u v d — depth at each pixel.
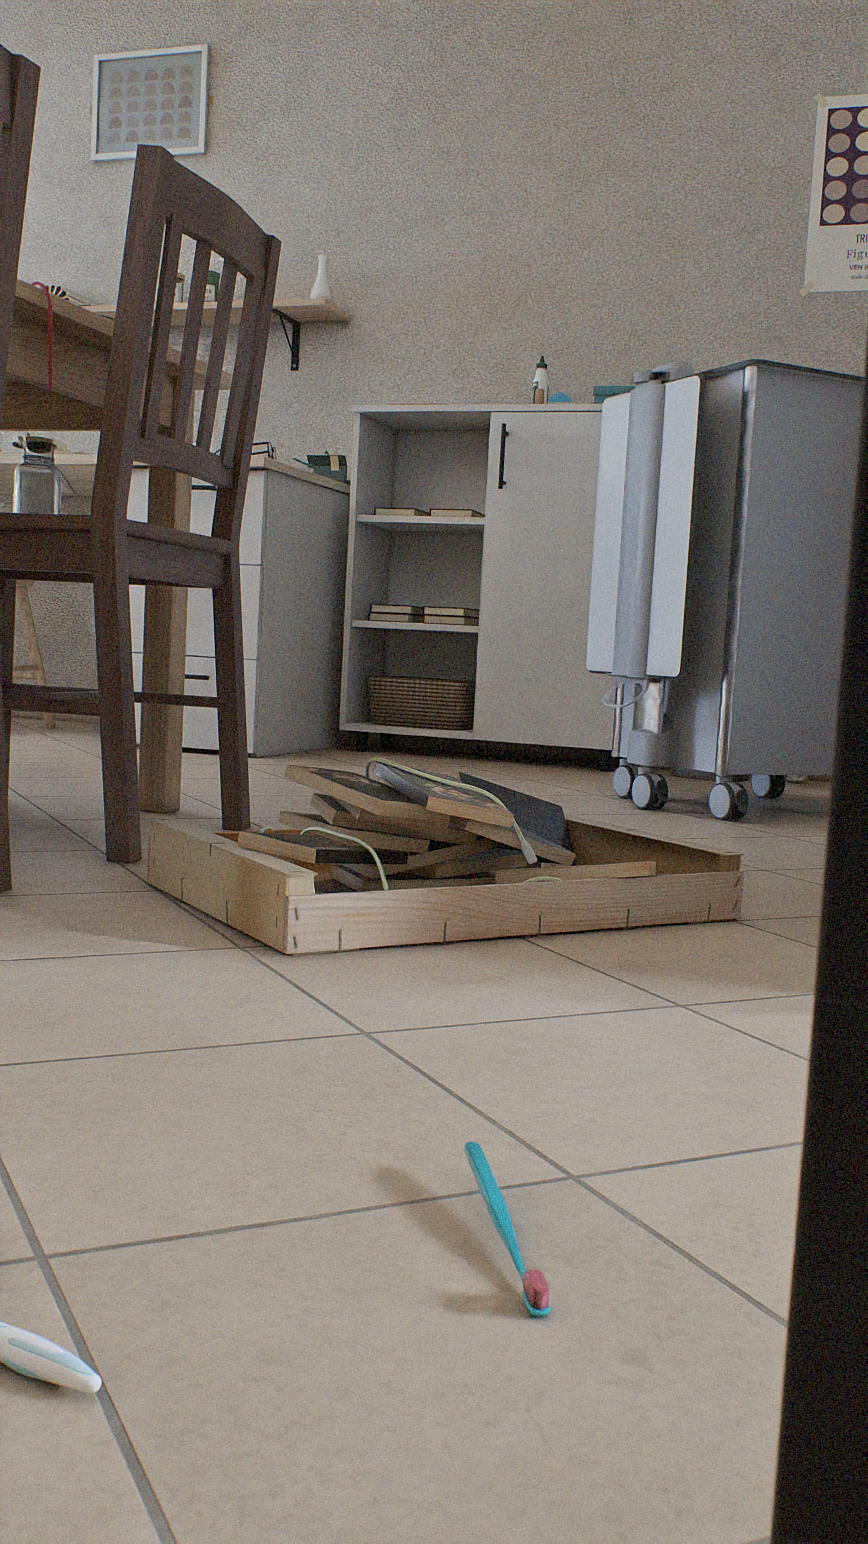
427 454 3.975
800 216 3.630
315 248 4.068
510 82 3.849
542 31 3.810
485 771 3.435
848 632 0.275
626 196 3.770
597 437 3.512
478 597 3.958
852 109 3.569
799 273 3.641
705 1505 0.500
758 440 2.595
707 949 1.462
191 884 1.534
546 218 3.844
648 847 1.770
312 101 4.038
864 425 0.272
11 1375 0.562
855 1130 0.282
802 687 2.705
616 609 2.786
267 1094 0.924
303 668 3.701
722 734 2.641
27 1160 0.788
